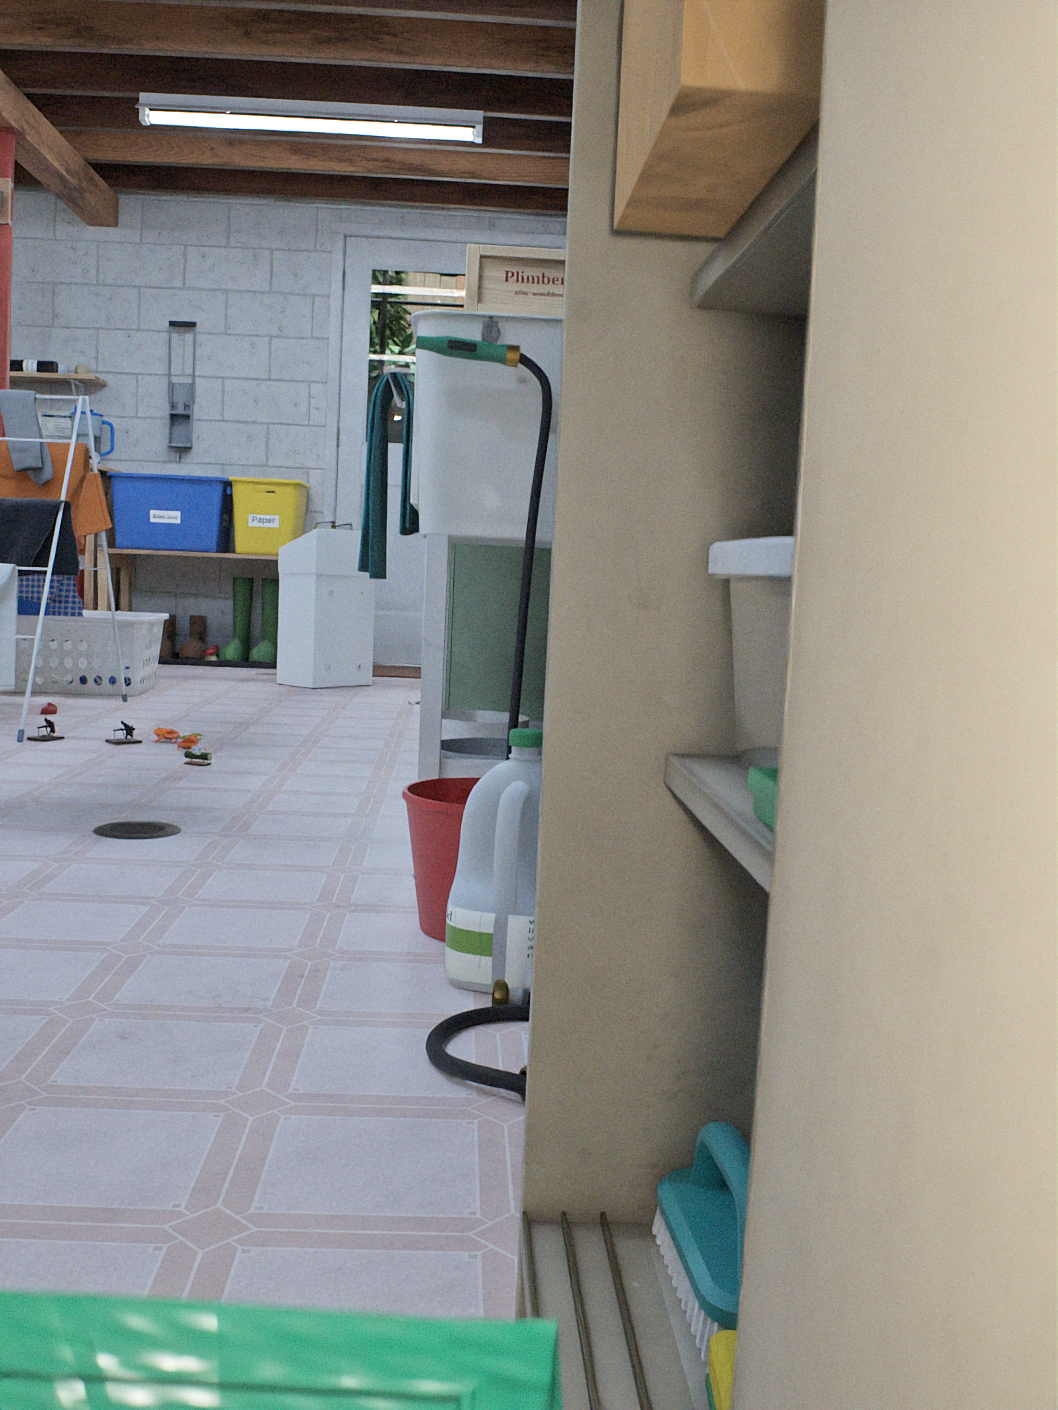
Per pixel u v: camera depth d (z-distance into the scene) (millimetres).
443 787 1785
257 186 5636
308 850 2139
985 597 141
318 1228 921
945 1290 143
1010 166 138
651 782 770
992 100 143
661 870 776
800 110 463
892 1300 160
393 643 6041
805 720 213
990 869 137
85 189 5231
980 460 144
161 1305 128
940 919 151
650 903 778
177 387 5845
